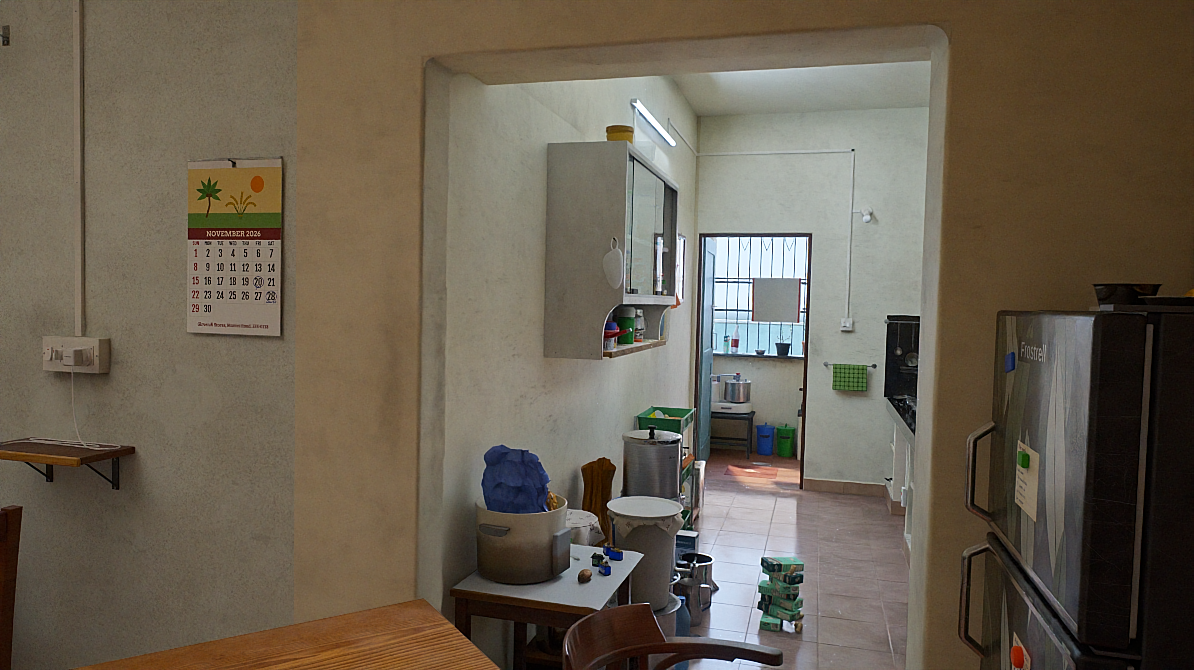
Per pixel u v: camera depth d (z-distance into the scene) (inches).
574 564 96.66
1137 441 35.85
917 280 233.02
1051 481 41.87
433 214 73.47
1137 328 35.65
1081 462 37.29
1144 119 55.59
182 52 77.87
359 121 72.73
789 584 137.73
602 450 151.65
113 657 83.13
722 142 247.15
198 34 77.27
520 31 68.09
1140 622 36.42
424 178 71.58
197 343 78.66
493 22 68.74
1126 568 36.13
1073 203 57.00
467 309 91.20
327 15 73.24
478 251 93.54
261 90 75.52
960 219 59.09
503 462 91.33
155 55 78.77
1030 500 45.70
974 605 59.84
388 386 72.93
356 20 72.42
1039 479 44.10
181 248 78.77
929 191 66.53
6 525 76.57
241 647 42.31
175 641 80.80
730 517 211.03
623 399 166.71
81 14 80.86
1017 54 57.63
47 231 83.43
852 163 236.36
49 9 82.24
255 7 75.36
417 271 71.70
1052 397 42.23
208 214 77.24
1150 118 55.48
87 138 81.51
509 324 103.76
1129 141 55.89
